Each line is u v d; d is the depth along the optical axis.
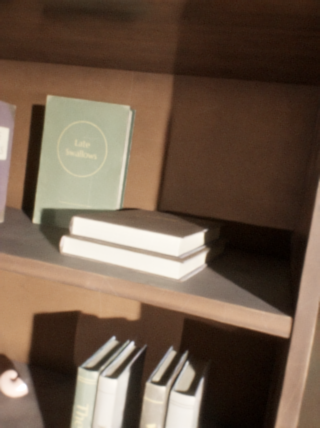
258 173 0.657
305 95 0.634
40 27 0.538
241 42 0.481
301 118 0.637
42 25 0.528
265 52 0.505
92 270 0.419
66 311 0.759
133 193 0.715
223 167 0.671
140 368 0.551
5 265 0.438
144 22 0.462
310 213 0.375
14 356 0.792
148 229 0.447
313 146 0.530
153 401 0.444
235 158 0.666
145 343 0.721
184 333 0.701
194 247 0.495
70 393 0.708
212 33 0.465
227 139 0.668
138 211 0.611
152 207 0.707
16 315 0.787
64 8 0.455
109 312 0.736
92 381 0.470
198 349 0.696
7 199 0.782
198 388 0.469
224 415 0.689
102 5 0.430
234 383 0.682
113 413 0.469
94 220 0.463
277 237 0.654
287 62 0.532
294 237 0.617
